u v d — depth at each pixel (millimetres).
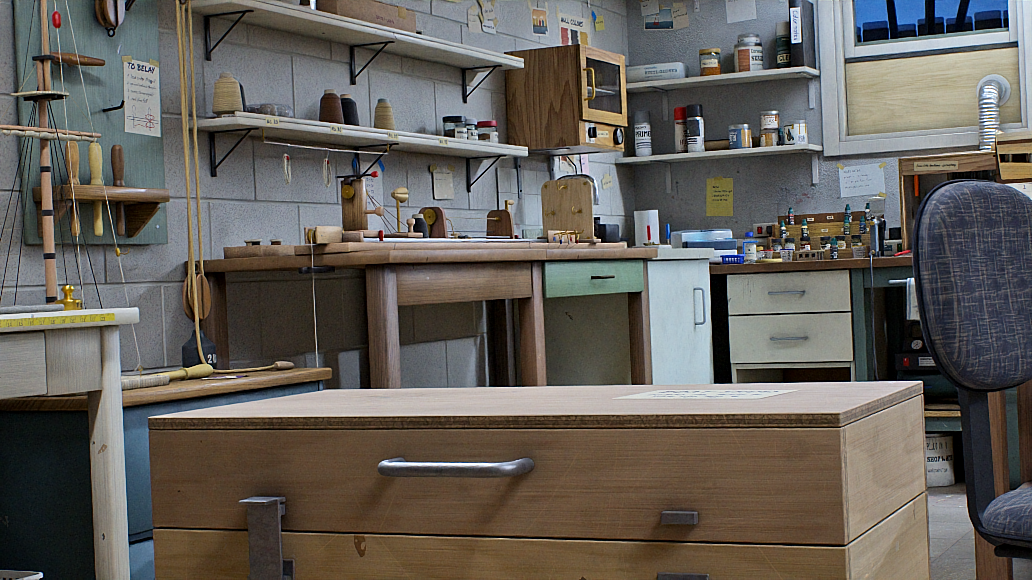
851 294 5794
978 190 2268
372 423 1203
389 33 4678
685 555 1106
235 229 4258
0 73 3514
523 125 5690
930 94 6294
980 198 2264
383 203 4941
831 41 6394
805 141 6319
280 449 1236
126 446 3140
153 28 3932
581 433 1136
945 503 5366
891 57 6350
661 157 6507
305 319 4536
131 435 3154
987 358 2221
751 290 5929
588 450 1134
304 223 4551
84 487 3068
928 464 5777
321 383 3761
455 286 4160
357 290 4789
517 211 5752
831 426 1064
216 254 4181
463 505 1174
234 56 4284
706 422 1098
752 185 6557
